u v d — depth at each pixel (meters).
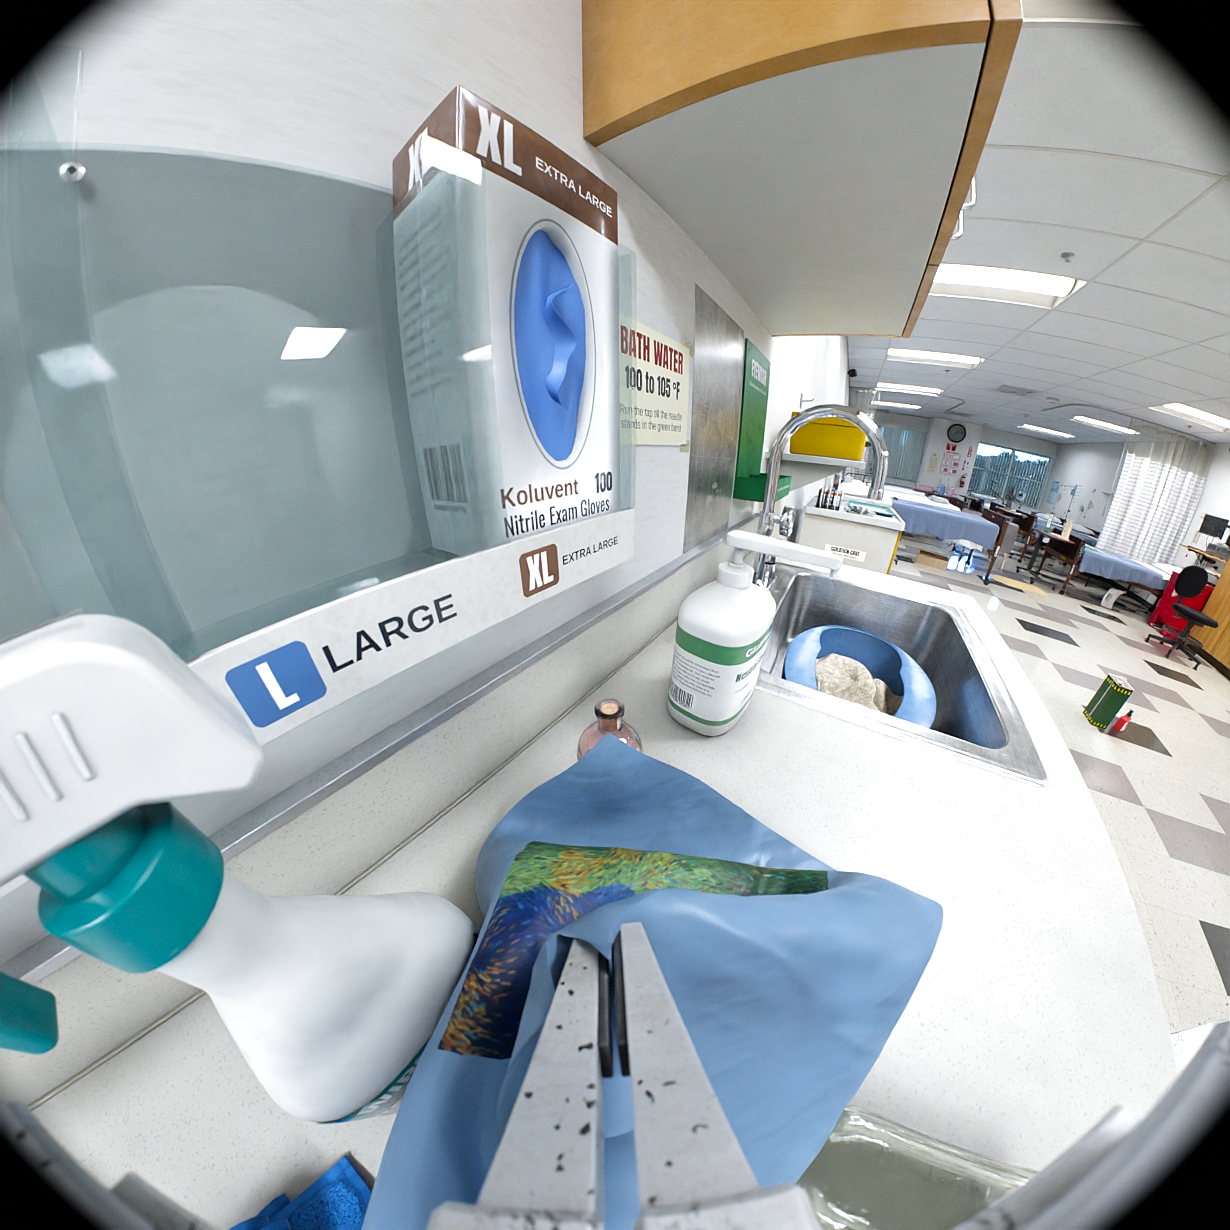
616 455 0.238
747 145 0.173
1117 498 2.480
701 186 0.238
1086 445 4.055
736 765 0.311
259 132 0.057
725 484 0.667
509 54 0.103
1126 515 2.433
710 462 0.573
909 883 0.188
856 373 4.165
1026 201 0.586
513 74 0.114
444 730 0.250
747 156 0.187
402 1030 0.072
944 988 0.120
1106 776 0.860
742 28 0.080
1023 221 0.697
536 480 0.187
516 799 0.283
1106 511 3.535
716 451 0.583
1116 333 1.009
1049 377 2.234
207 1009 0.096
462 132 0.080
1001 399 3.660
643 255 0.289
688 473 0.514
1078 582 3.363
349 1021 0.059
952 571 3.503
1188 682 1.160
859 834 0.233
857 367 4.191
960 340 2.304
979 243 0.995
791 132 0.149
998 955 0.122
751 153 0.182
